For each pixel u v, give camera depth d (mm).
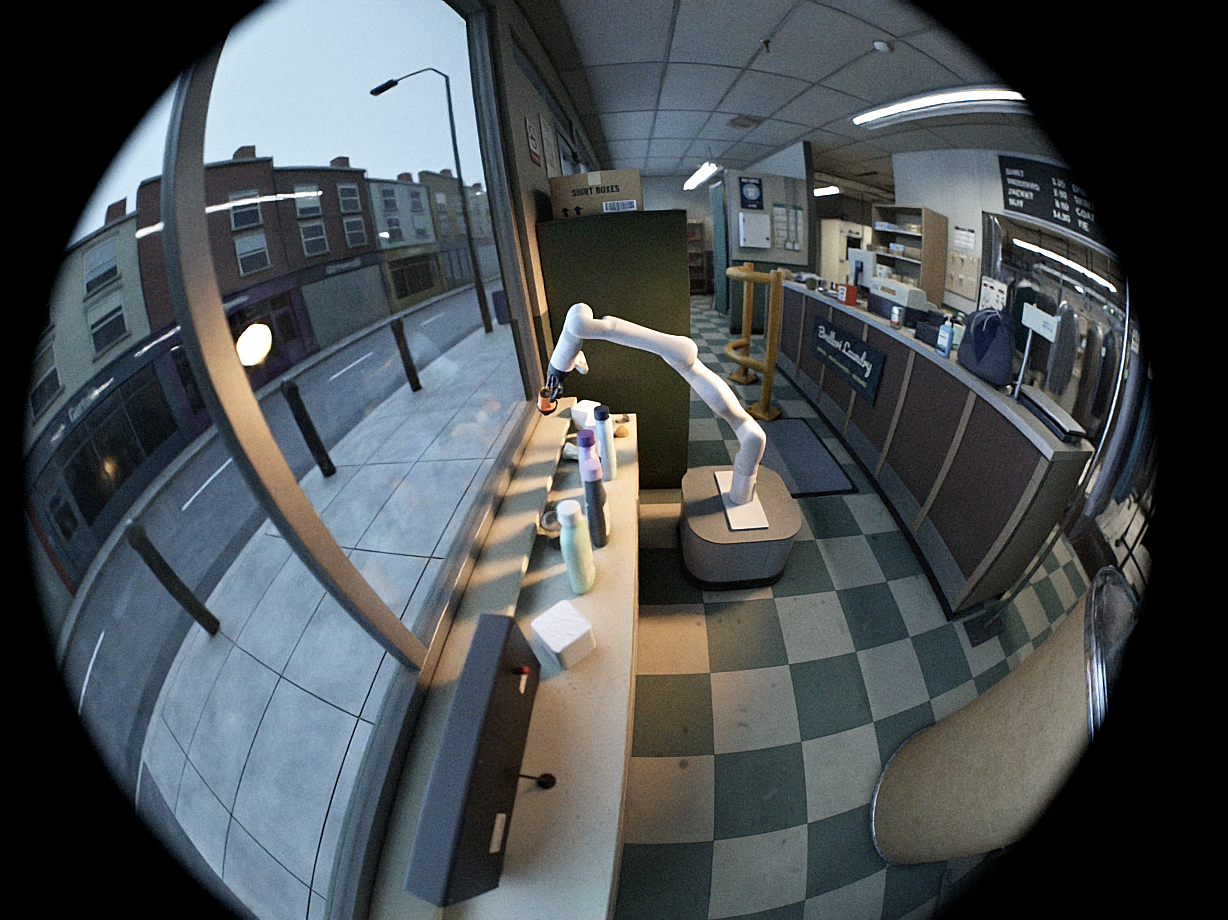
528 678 538
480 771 324
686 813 679
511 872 298
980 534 756
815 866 392
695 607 1301
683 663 1117
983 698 347
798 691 928
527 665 540
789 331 2650
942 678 722
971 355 784
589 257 1247
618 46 1066
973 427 802
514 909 232
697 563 1308
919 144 1221
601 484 811
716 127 2582
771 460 1983
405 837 299
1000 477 656
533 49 891
